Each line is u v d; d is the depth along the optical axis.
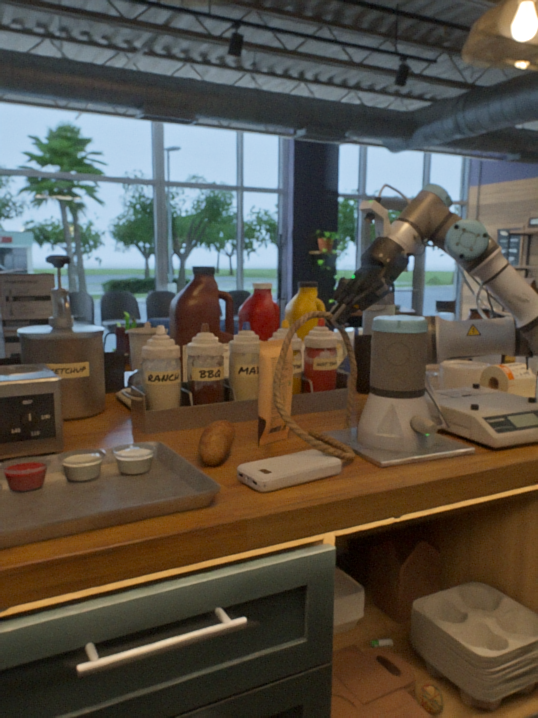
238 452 0.989
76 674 0.710
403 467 0.923
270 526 0.755
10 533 0.644
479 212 8.523
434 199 1.063
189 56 4.893
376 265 1.049
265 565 0.800
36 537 0.668
